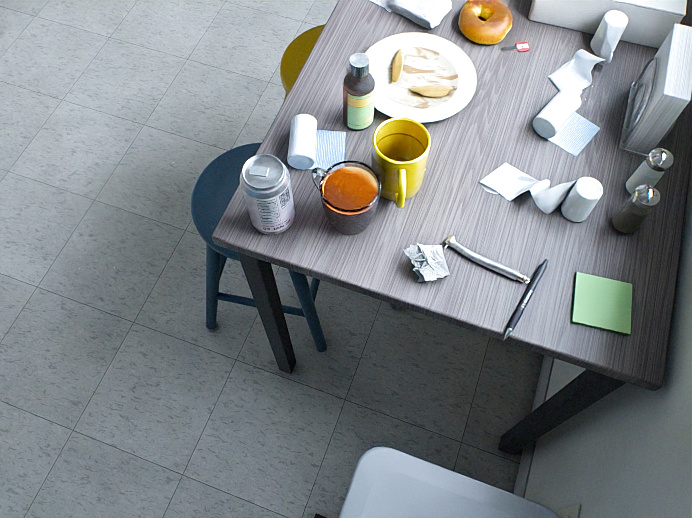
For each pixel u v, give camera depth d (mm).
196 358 1544
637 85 985
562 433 1171
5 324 1588
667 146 933
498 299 816
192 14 2118
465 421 1470
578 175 908
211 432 1459
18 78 1983
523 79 997
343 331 1577
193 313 1601
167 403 1491
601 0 983
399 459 872
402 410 1482
